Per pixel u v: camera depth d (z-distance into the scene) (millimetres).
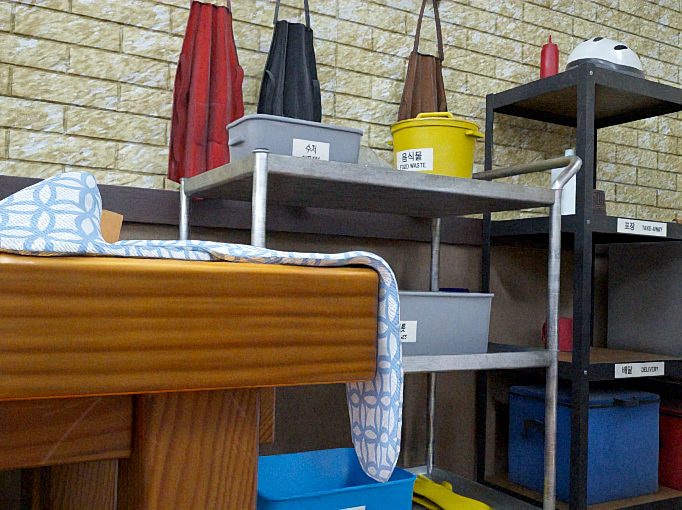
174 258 471
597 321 2351
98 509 955
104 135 1561
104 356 418
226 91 1636
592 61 1878
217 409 515
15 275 394
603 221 1778
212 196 1527
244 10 1731
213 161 1628
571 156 1564
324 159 1292
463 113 2075
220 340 454
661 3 2540
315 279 490
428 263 2003
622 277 2226
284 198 1525
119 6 1580
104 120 1561
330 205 1639
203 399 510
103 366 418
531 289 2202
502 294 2142
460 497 1566
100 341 417
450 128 1584
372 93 1917
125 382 424
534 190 1466
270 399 662
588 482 1809
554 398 1484
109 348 420
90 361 414
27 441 478
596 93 1977
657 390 2064
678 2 2591
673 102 1926
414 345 1379
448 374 2034
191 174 1595
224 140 1640
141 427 499
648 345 2134
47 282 403
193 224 1639
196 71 1614
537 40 2228
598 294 2355
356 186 1297
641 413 1916
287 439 1775
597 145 2361
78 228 426
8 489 1456
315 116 1755
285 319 478
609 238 2214
